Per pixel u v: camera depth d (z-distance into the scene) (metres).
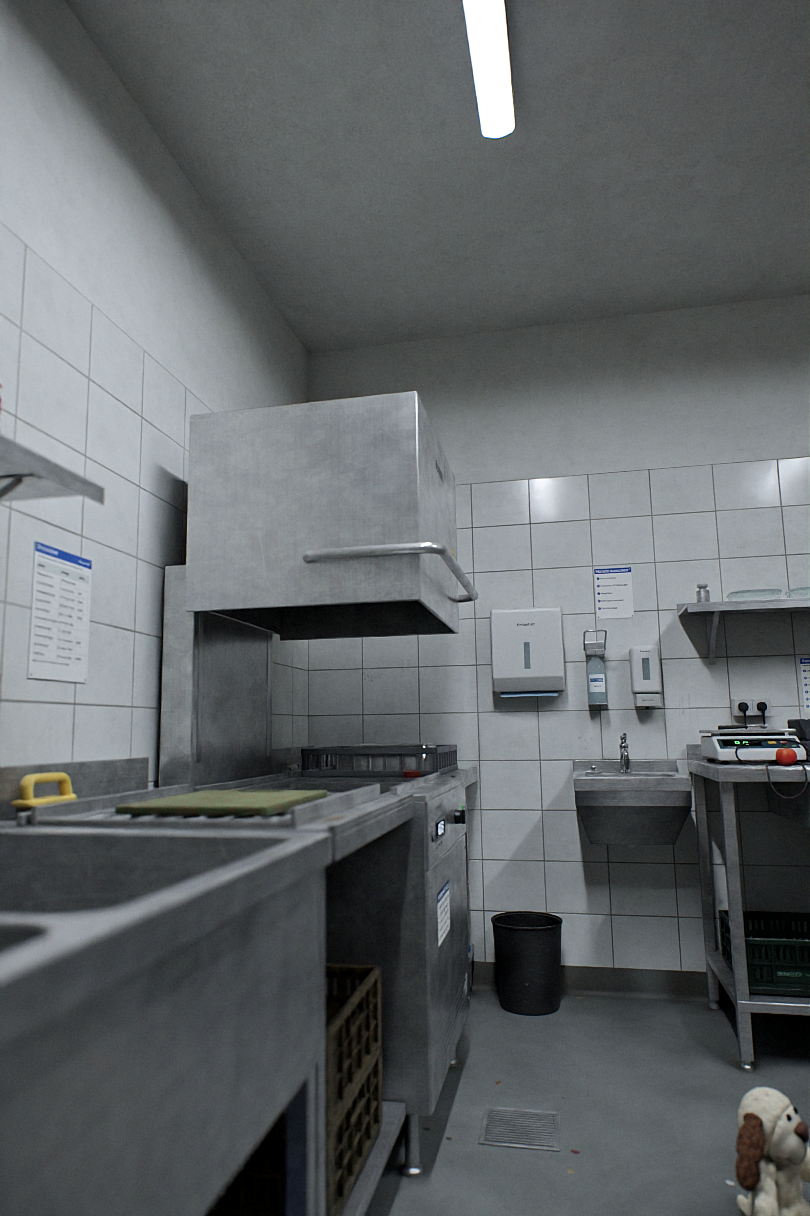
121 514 2.062
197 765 2.159
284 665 3.211
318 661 3.497
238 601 2.088
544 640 3.171
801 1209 1.539
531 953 2.866
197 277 2.577
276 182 2.563
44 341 1.781
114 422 2.050
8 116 1.695
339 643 3.488
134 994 0.688
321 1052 1.278
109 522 2.006
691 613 3.098
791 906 2.966
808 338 3.245
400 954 1.872
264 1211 1.348
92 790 1.821
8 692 1.614
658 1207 1.702
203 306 2.612
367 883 1.912
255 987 0.945
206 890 0.818
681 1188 1.771
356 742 3.409
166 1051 0.736
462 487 3.469
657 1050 2.529
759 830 3.025
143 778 2.041
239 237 2.844
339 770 2.803
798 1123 1.564
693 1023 2.755
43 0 1.835
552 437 3.415
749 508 3.200
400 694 3.398
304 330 3.509
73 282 1.900
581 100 2.247
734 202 2.695
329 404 2.113
